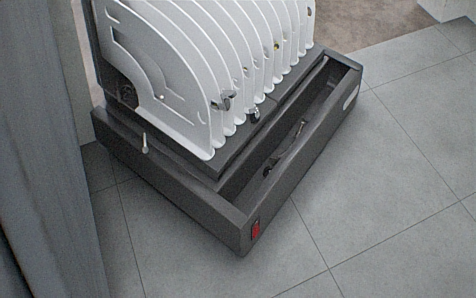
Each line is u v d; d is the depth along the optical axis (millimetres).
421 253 796
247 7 836
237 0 844
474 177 901
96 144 961
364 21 1240
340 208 857
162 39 725
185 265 785
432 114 1013
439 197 871
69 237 299
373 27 1222
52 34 718
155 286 761
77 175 550
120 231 828
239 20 819
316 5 1288
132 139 851
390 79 1088
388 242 811
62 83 698
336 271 777
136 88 846
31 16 388
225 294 752
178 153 828
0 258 195
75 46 838
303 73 933
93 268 450
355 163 925
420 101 1040
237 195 869
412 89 1066
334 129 964
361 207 858
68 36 822
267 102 877
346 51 1156
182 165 814
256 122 843
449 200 866
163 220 842
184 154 816
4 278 201
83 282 320
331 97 923
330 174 908
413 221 838
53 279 226
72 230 331
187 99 756
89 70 1114
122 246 808
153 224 837
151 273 776
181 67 727
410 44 1176
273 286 761
